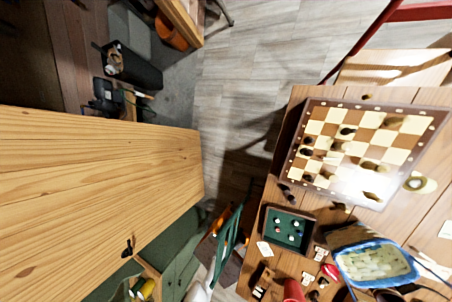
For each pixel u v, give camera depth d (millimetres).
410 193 367
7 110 399
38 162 454
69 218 528
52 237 488
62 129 505
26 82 1043
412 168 315
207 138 1461
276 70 1044
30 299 445
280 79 1045
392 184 336
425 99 322
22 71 1016
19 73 1007
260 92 1128
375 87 354
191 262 1440
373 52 527
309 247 486
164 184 1003
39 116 454
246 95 1183
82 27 1255
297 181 433
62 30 1151
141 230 830
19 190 421
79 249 559
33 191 446
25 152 430
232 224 666
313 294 554
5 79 962
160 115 1700
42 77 1106
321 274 522
